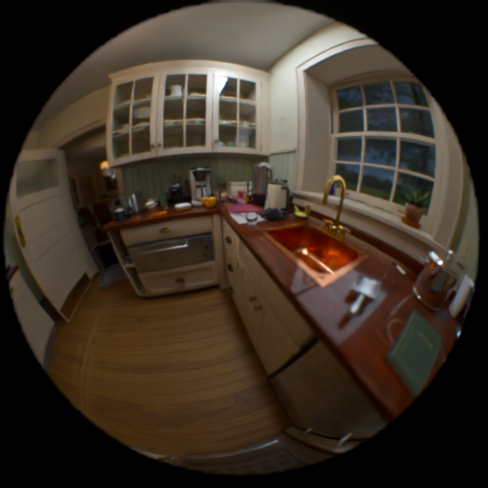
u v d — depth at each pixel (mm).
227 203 969
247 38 339
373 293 240
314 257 702
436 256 134
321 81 535
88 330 644
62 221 764
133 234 867
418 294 178
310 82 535
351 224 610
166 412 328
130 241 877
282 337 417
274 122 1026
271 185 802
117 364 516
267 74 759
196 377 617
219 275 1345
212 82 719
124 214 877
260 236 592
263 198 1114
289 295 315
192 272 1223
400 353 86
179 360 714
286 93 743
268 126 1091
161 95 642
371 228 497
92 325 714
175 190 1128
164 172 1232
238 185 1310
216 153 1126
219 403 462
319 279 335
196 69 598
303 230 746
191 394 495
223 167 1446
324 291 297
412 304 174
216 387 567
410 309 165
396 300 211
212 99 826
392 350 103
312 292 299
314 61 350
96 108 518
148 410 295
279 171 1170
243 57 600
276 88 811
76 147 1244
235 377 642
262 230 645
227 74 706
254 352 822
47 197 475
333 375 167
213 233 1148
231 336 950
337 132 757
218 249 1209
